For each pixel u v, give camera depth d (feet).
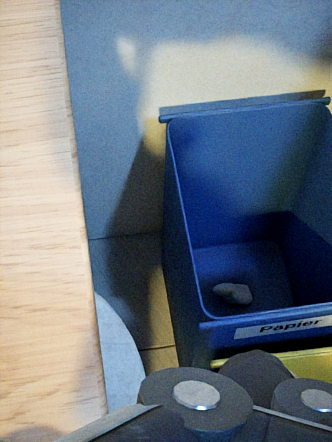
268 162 3.214
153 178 3.445
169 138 2.773
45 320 1.052
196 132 2.925
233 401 0.357
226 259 3.838
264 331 2.601
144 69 2.753
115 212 3.671
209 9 2.531
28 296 1.069
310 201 3.249
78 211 1.141
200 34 2.634
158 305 3.712
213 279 3.780
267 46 2.750
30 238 1.115
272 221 3.724
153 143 3.192
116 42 2.601
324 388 0.528
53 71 1.274
